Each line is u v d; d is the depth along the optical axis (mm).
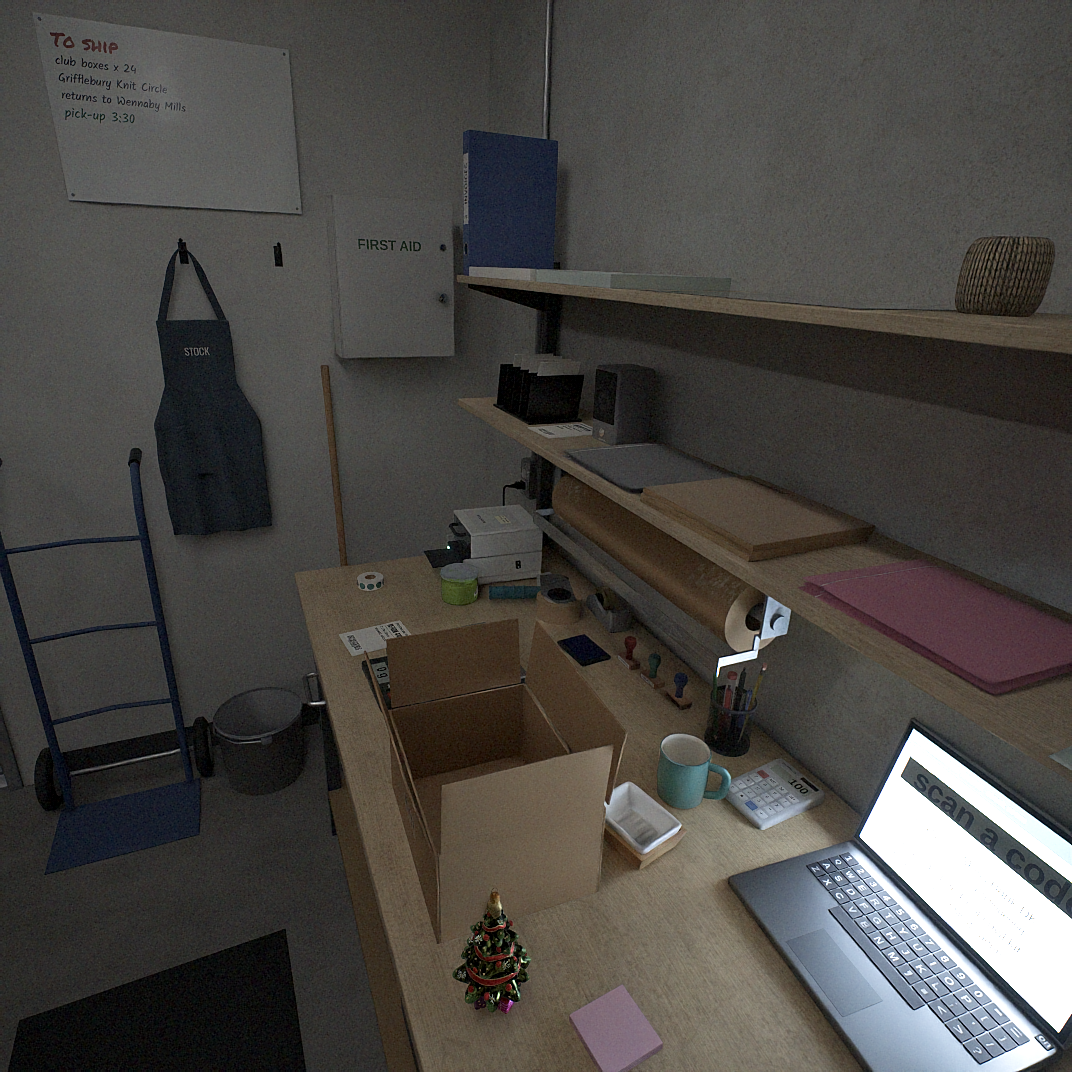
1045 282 651
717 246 1275
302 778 2406
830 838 1058
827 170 1031
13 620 2139
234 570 2362
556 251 1872
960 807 897
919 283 918
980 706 606
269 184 2004
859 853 1012
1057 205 758
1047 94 755
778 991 829
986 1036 771
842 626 737
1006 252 642
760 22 1117
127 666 2328
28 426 1980
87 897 1936
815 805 1117
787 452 1174
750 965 859
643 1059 750
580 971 844
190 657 2405
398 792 1066
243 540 2339
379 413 2376
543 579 1767
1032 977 795
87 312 1943
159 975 1730
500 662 1136
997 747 894
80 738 2348
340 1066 1553
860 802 1117
